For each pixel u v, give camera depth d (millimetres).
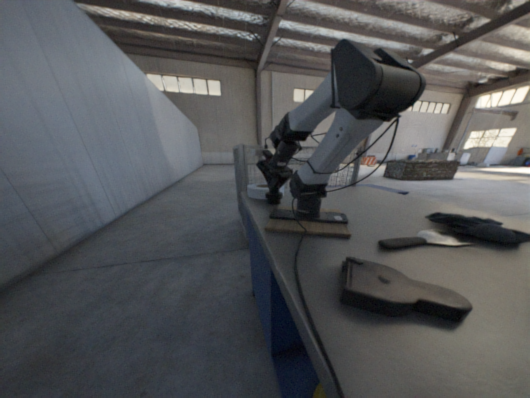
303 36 9399
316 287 246
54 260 1470
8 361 759
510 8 7767
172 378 704
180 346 821
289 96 13019
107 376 709
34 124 1475
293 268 286
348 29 8784
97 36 2458
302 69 12247
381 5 7586
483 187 4842
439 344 173
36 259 1369
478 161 14356
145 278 1265
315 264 297
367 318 200
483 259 313
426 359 160
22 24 1476
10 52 1362
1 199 1201
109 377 706
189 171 7822
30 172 1401
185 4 7484
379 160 16708
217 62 11012
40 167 1482
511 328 189
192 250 1632
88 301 1067
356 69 228
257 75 11484
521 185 5189
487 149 13791
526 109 13572
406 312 199
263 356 782
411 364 156
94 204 2031
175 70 10851
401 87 226
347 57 237
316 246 355
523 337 180
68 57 1912
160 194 3831
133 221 2315
